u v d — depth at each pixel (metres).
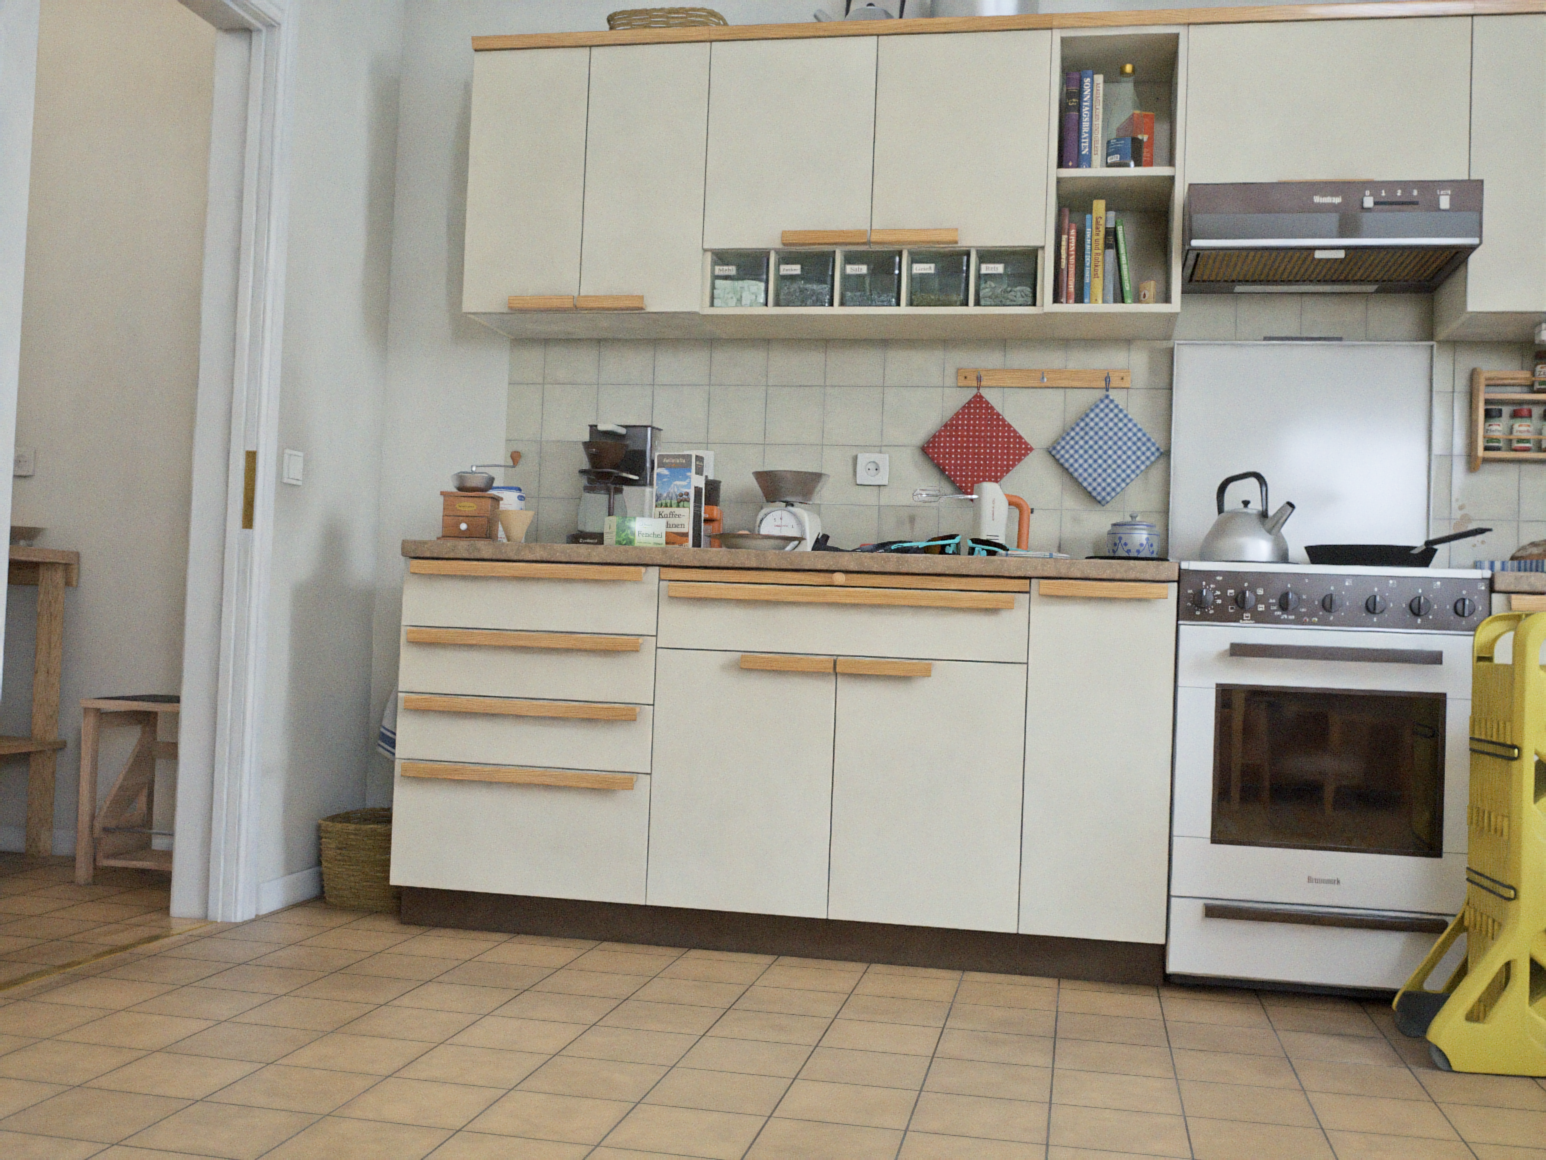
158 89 4.329
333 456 3.887
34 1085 2.253
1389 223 3.217
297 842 3.770
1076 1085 2.472
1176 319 3.514
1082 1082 2.490
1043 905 3.190
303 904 3.730
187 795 3.517
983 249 3.550
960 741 3.236
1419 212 3.206
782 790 3.307
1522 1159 2.182
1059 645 3.203
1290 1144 2.215
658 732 3.365
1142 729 3.164
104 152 4.356
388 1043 2.557
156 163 4.322
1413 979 2.876
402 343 4.154
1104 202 3.535
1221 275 3.565
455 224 4.136
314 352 3.773
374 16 4.020
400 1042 2.566
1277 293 3.707
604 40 3.707
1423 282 3.534
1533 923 2.613
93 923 3.405
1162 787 3.152
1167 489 3.744
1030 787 3.204
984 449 3.791
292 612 3.710
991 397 3.836
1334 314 3.681
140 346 4.311
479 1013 2.775
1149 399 3.760
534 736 3.421
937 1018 2.871
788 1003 2.942
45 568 4.254
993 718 3.224
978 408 3.799
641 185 3.690
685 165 3.670
